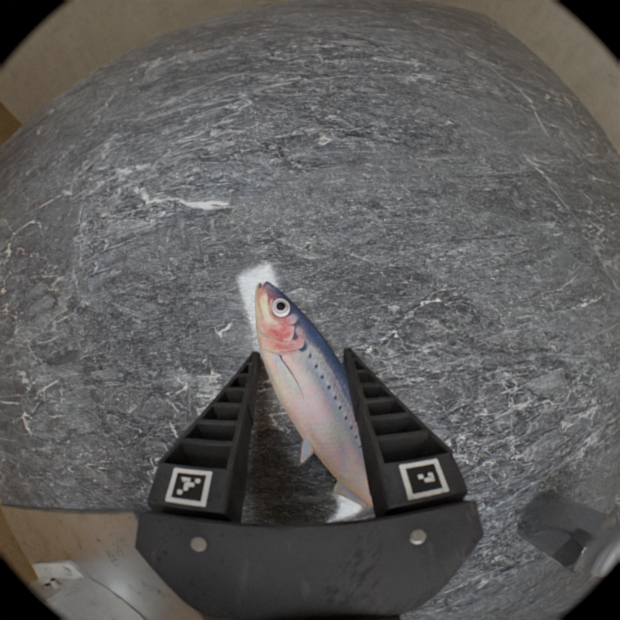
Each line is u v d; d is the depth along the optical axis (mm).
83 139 286
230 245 250
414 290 243
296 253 249
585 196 270
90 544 178
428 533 76
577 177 276
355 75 296
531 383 227
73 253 252
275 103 284
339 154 269
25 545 161
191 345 234
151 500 93
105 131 286
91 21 426
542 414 221
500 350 233
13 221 265
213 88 293
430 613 178
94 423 220
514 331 236
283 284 244
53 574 149
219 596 57
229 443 128
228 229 253
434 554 68
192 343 235
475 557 193
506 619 160
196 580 61
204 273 246
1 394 219
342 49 310
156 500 94
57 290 244
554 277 246
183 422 222
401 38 324
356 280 244
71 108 307
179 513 95
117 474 211
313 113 280
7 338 233
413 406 225
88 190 267
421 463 112
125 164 272
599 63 213
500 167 271
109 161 274
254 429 222
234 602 55
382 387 168
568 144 290
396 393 227
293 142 272
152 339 235
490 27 370
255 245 250
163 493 97
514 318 238
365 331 237
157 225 255
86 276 246
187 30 339
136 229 255
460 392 227
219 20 343
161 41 335
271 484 214
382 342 235
